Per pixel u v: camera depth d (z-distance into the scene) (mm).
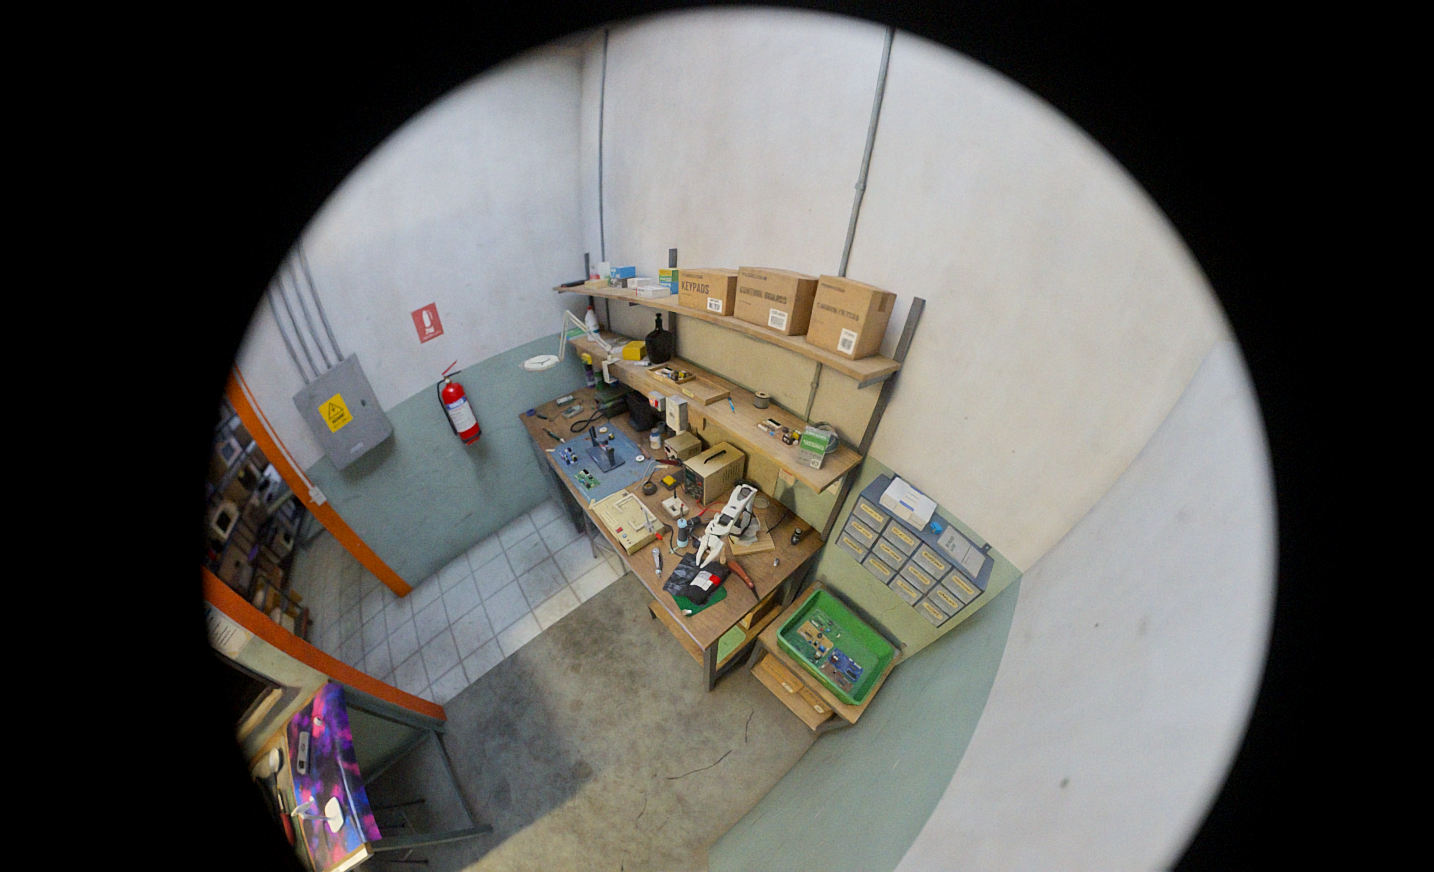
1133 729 140
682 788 1330
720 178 619
